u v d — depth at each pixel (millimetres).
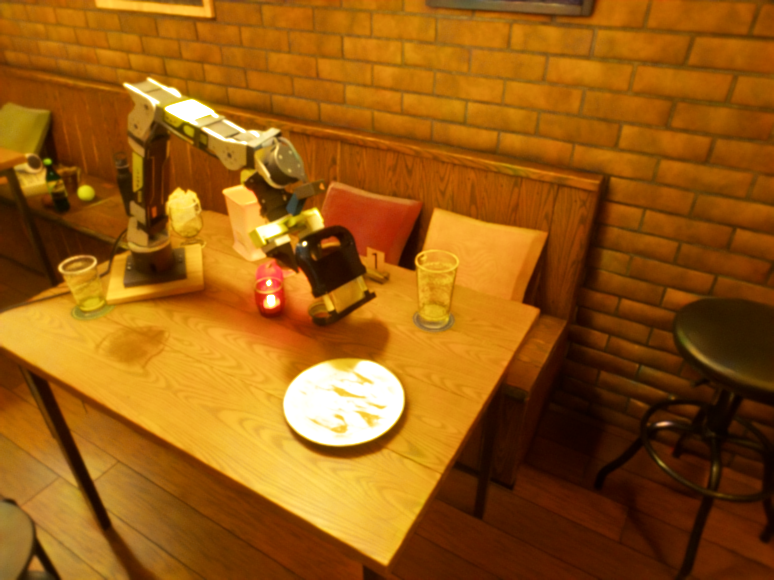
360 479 854
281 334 1165
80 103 2566
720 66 1284
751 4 1204
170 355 1106
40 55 2656
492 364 1084
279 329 1179
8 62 2819
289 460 885
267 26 1895
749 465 1729
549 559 1519
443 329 1177
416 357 1101
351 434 913
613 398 1874
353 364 1055
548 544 1557
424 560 1516
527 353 1574
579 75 1451
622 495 1693
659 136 1421
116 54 2360
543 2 1404
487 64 1562
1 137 2737
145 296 1268
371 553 752
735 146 1344
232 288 1316
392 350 1120
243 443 915
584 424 1938
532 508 1654
